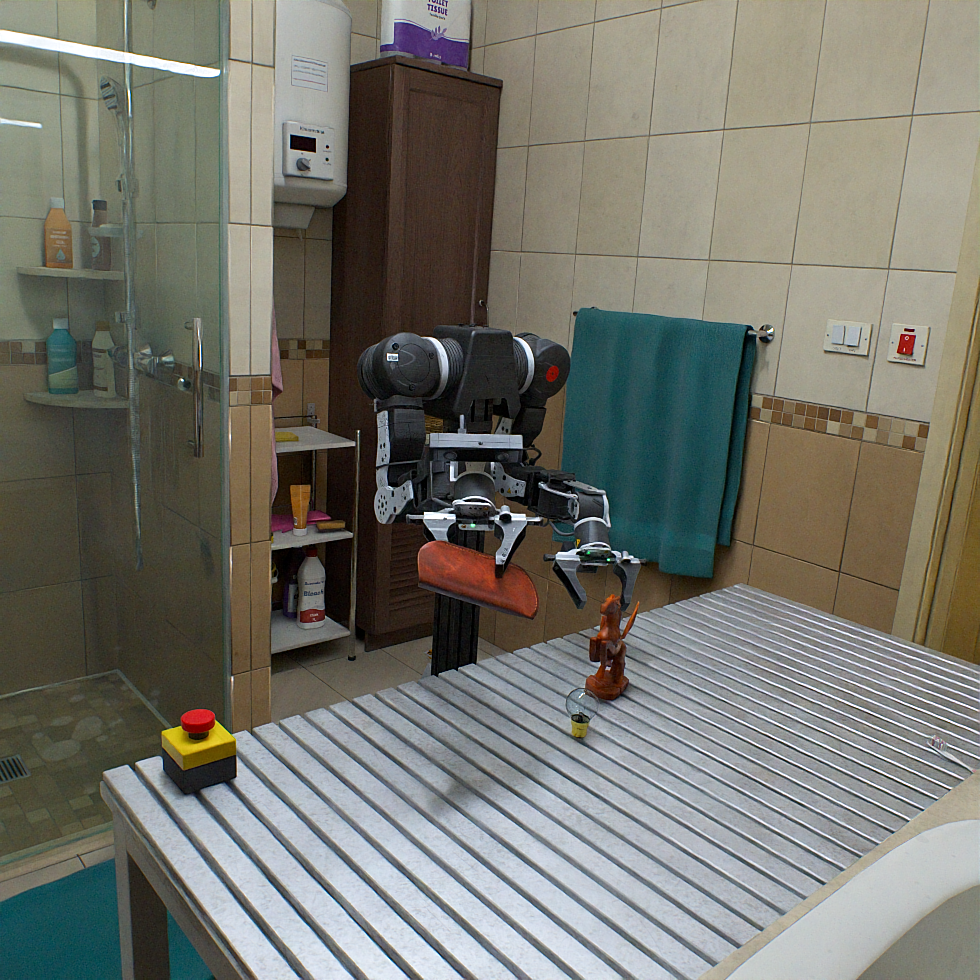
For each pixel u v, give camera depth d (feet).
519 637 10.502
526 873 3.183
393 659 10.310
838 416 7.178
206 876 3.052
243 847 3.262
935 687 4.923
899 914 2.228
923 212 6.485
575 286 9.203
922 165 6.451
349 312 9.890
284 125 7.844
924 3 6.300
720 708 4.527
